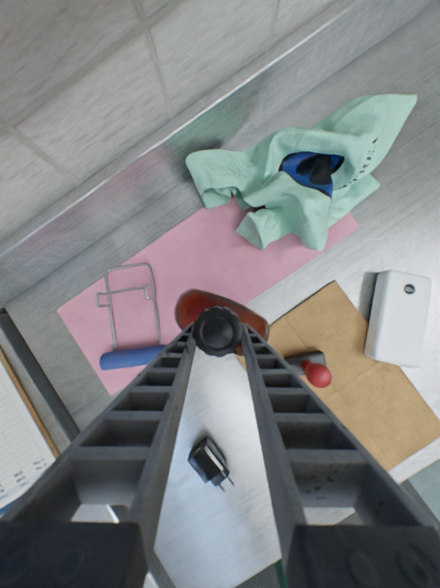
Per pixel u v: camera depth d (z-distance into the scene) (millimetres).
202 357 333
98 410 340
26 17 135
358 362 317
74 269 348
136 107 222
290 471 51
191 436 331
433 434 309
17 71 152
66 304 346
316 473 55
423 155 324
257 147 313
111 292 319
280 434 61
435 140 324
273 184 259
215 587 323
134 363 308
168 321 337
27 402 343
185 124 253
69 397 343
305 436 67
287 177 262
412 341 289
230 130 306
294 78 291
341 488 57
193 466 305
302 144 271
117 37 168
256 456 325
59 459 53
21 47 144
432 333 317
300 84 308
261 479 324
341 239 326
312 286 328
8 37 138
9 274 296
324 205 254
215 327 118
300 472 55
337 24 255
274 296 330
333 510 317
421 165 324
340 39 278
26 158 203
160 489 56
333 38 270
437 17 328
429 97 326
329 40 269
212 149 318
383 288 300
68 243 312
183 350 115
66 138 209
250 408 328
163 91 226
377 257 324
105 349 341
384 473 51
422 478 1153
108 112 211
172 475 331
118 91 200
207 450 305
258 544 322
